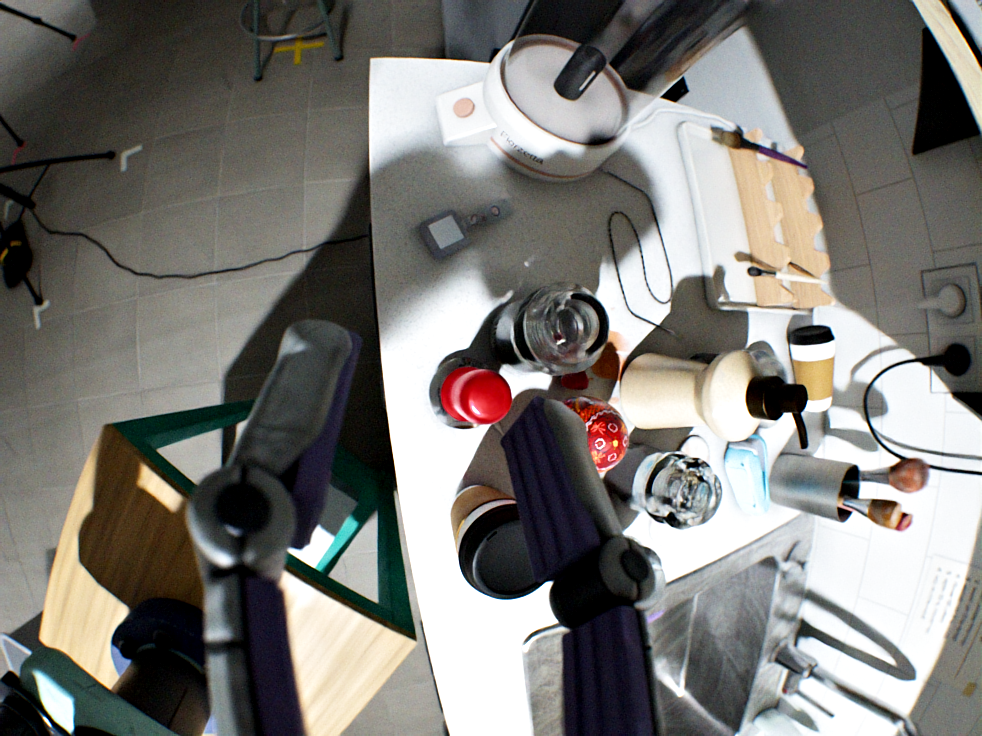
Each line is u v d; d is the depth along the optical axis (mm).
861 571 397
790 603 474
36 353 803
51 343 827
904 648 288
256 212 1048
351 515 1007
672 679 623
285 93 1046
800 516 463
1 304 725
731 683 515
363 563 1158
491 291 331
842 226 402
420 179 312
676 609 611
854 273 401
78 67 726
